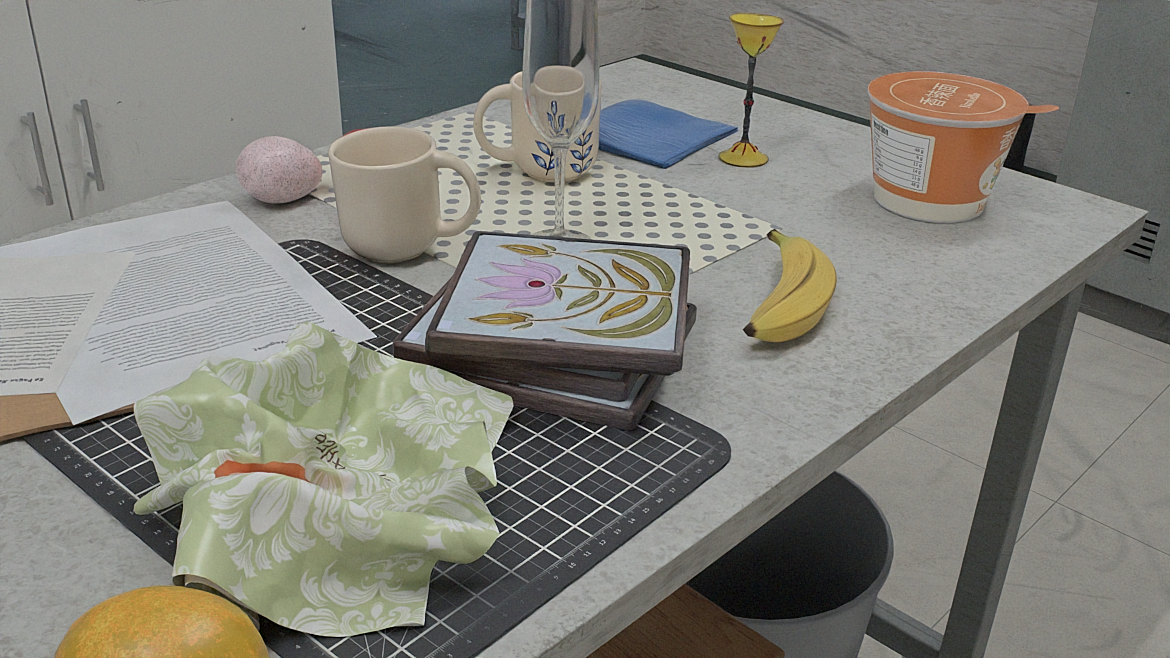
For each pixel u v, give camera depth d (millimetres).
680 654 953
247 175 983
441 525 573
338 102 2398
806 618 1119
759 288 902
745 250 962
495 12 4510
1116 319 2397
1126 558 1752
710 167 1123
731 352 815
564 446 706
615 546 626
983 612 1271
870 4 3013
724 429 731
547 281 785
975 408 2111
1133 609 1653
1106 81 2211
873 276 925
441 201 1031
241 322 820
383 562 578
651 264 815
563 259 817
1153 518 1839
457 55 3987
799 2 3164
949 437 2027
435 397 716
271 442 617
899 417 790
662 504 658
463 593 591
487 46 4092
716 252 953
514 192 1053
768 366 800
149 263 900
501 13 4499
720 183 1088
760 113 1268
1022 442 1160
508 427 722
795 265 868
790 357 811
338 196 895
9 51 1876
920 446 2001
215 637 477
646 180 1086
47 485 664
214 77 2168
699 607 1002
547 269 801
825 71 3184
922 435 2031
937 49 2924
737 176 1105
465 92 3635
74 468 673
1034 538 1790
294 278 888
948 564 1733
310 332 683
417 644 559
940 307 882
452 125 1206
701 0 3399
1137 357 2287
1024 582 1700
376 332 822
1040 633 1608
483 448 654
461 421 706
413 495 594
